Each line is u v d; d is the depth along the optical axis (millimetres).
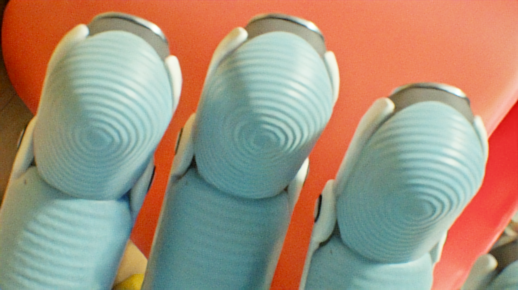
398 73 132
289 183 110
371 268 102
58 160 97
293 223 136
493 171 220
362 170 91
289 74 91
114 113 89
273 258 112
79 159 95
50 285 105
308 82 92
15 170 106
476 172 89
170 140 151
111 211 104
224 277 109
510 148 218
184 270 110
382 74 133
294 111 91
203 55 147
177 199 109
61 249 103
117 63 89
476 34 131
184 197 108
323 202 106
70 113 89
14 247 104
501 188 220
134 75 89
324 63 95
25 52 176
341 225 102
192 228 108
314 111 93
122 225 106
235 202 106
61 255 104
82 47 90
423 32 133
